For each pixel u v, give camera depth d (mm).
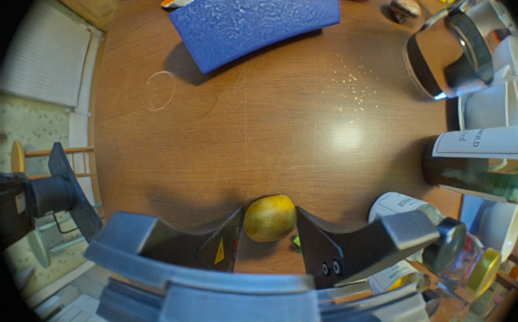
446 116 148
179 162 146
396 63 144
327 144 147
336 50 143
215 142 146
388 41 142
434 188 152
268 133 146
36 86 358
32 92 339
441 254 64
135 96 141
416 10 108
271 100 145
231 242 96
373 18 140
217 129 145
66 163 137
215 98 144
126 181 146
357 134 147
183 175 147
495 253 52
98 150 143
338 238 55
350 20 141
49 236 439
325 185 149
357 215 151
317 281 74
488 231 123
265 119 145
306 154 147
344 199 150
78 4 419
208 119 144
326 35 142
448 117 148
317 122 146
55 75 477
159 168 146
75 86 664
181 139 145
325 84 144
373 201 151
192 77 142
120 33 135
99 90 139
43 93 419
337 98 145
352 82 145
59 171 132
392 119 147
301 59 143
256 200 149
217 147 146
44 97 431
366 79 145
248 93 144
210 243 62
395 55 143
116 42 136
